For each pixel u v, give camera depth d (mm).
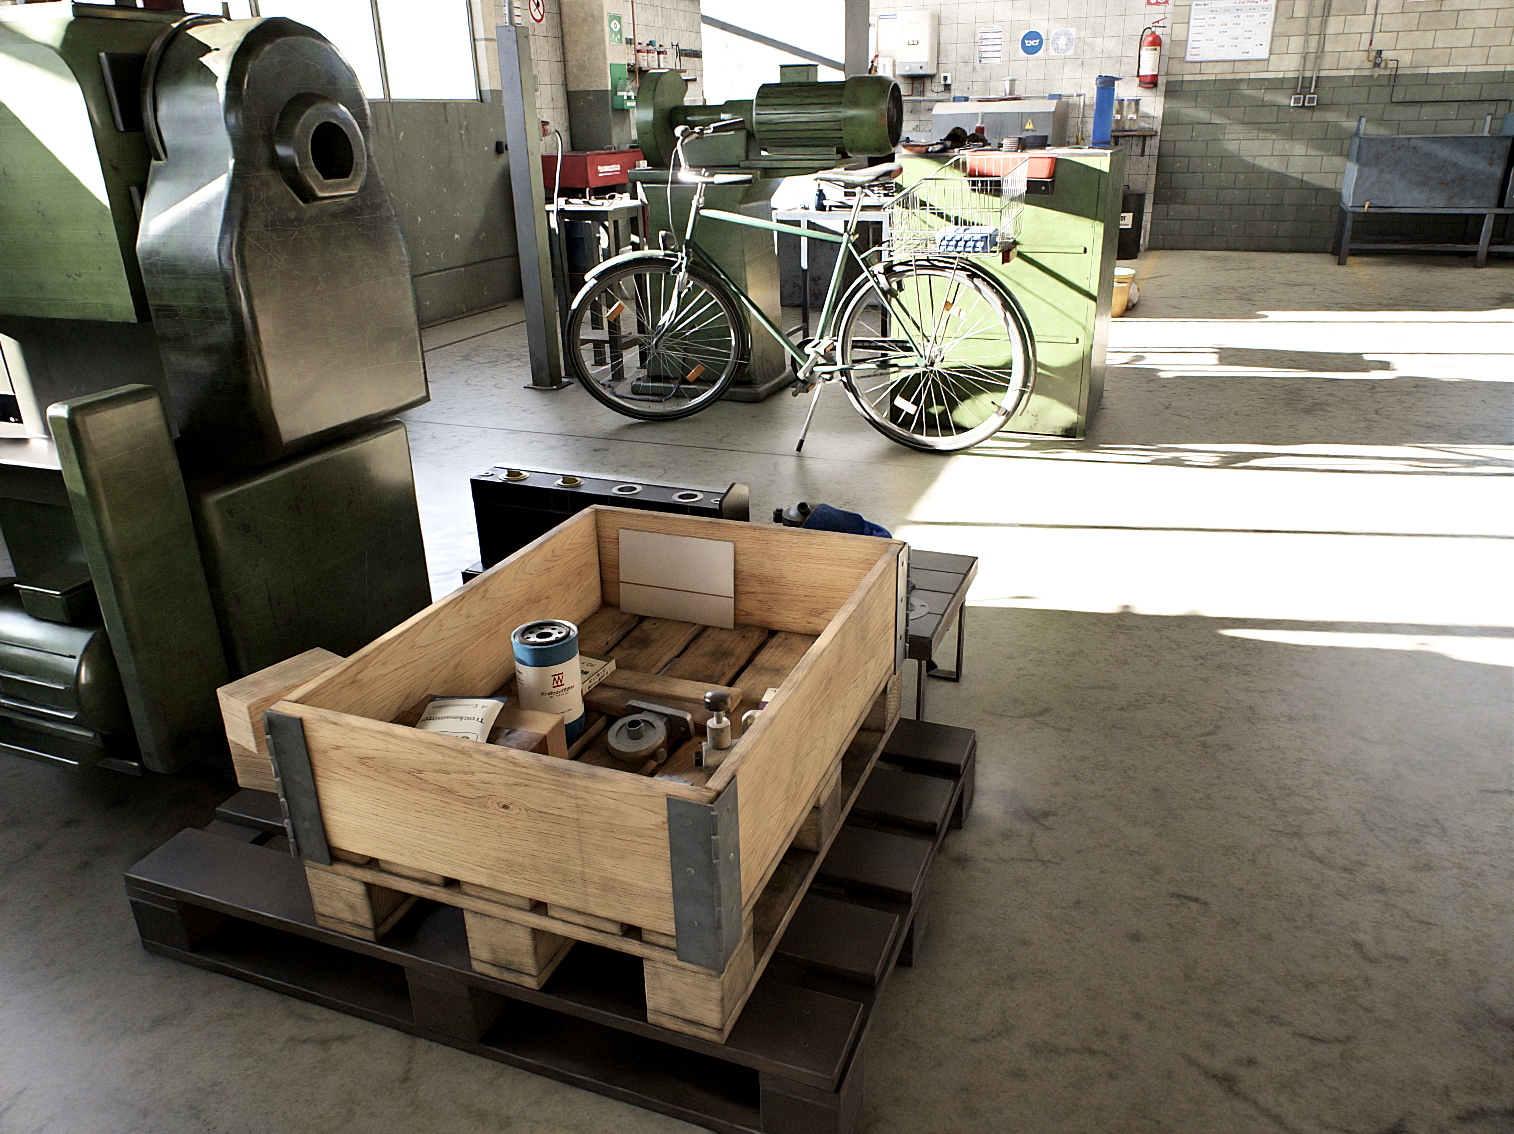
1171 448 3952
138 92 1741
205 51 1704
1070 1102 1364
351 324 1963
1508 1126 1319
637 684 1748
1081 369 3989
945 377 4183
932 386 4215
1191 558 2990
